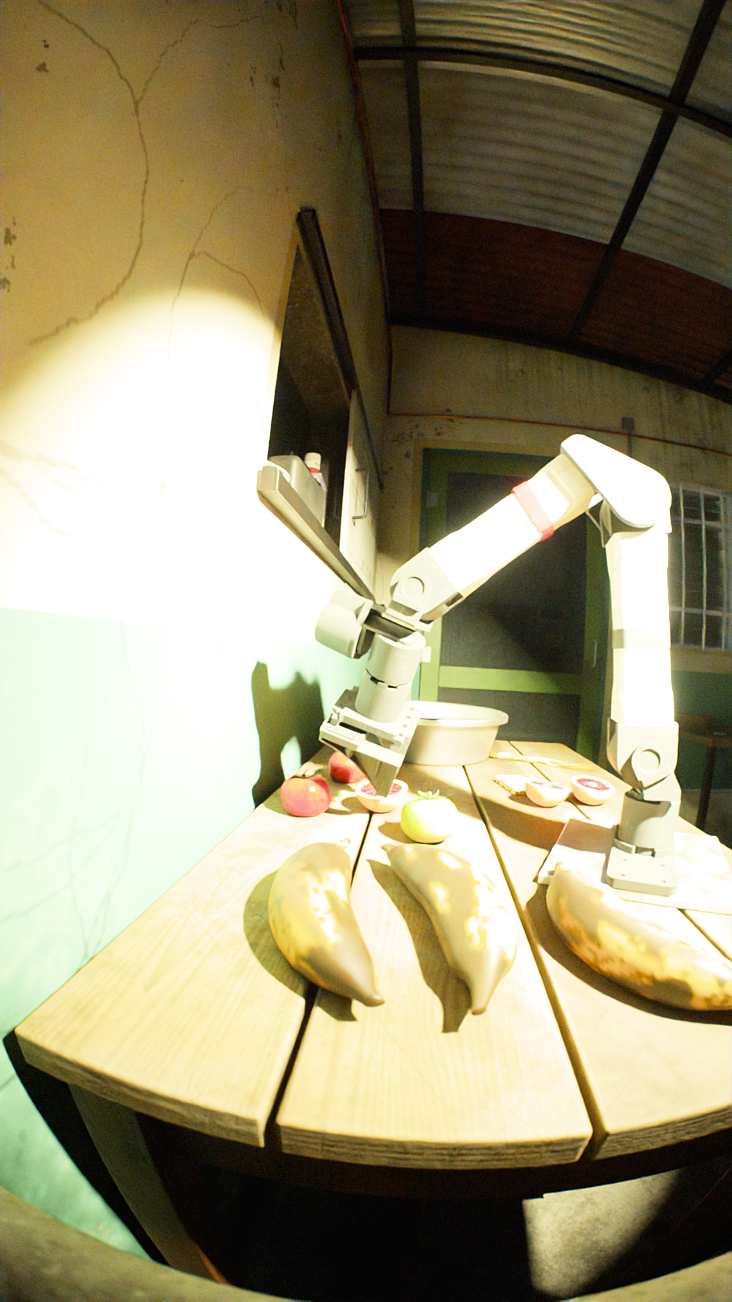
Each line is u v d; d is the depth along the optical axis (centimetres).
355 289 112.8
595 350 202.4
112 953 26.8
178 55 15.7
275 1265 39.0
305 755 97.9
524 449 216.2
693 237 111.9
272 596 69.8
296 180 52.6
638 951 24.8
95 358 24.9
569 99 70.0
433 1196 19.6
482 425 217.3
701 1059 17.7
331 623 53.4
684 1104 14.8
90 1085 16.9
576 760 102.6
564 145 92.0
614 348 202.0
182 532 41.0
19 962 21.0
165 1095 16.4
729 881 37.2
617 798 71.9
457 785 79.2
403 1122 16.3
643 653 43.7
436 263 172.8
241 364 48.5
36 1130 17.4
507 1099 17.5
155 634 38.1
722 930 30.7
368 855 48.8
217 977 26.5
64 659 26.8
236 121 30.2
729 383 193.5
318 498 109.4
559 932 31.6
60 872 26.0
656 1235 36.4
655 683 43.2
